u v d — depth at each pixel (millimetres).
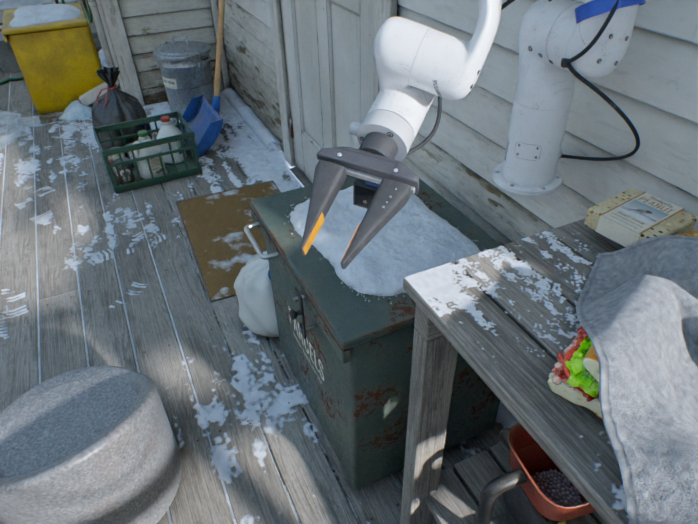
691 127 838
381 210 684
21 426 1255
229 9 3096
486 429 1426
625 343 579
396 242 1151
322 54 2040
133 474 1172
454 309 745
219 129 2834
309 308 1110
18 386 1653
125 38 3196
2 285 2043
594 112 987
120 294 1987
